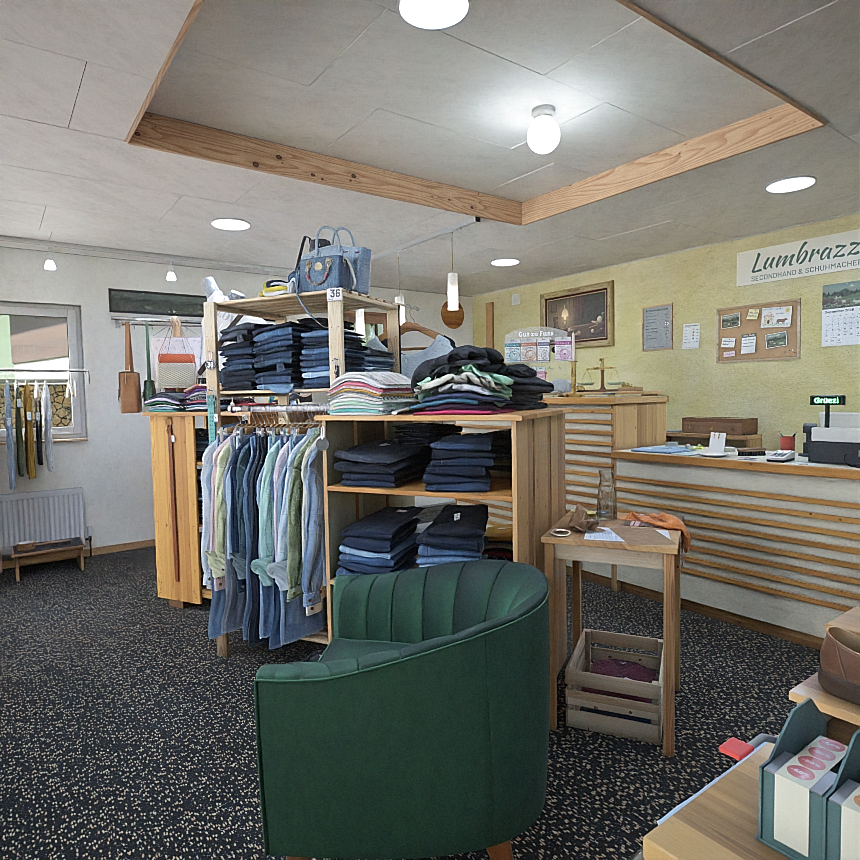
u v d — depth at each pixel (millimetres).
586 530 2312
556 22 2146
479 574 1958
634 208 3870
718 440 3427
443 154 3311
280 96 2639
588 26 2173
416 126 2957
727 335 4774
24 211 3691
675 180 3364
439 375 2293
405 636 2036
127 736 2276
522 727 1488
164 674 2782
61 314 4793
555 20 2134
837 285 4145
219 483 2772
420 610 2026
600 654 2640
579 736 2219
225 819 1818
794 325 4375
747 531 3105
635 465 3643
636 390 4093
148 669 2837
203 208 3701
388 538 2374
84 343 4865
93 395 4915
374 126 2947
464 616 1944
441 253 5012
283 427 2779
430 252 4969
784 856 612
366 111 2794
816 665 2747
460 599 1967
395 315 3044
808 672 2681
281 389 2691
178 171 3089
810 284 4286
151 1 1765
